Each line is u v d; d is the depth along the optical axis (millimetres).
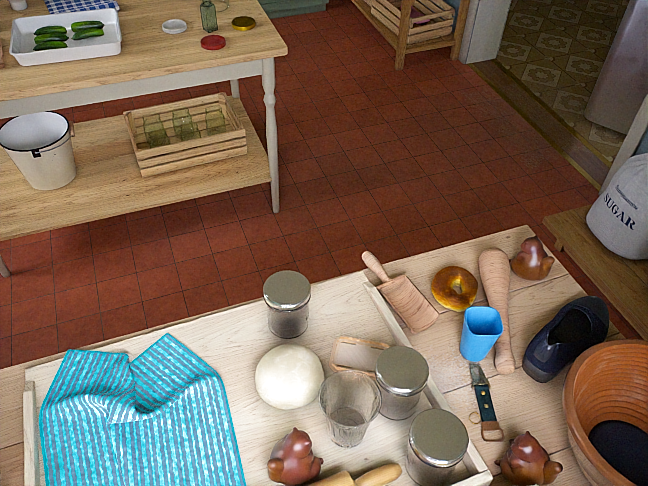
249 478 911
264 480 909
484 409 1014
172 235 2404
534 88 3238
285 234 2421
